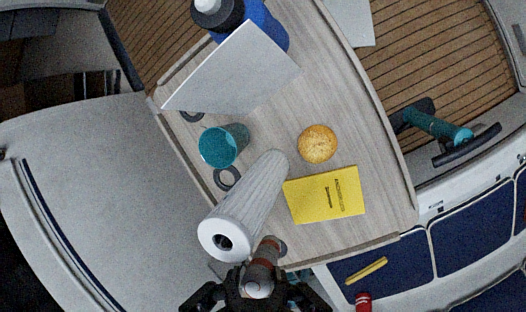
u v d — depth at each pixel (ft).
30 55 5.683
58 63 5.056
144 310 2.458
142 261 2.842
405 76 2.786
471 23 2.008
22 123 1.867
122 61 4.208
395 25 2.552
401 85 2.855
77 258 2.042
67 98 3.235
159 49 3.840
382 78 2.919
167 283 3.004
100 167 2.880
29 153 1.909
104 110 3.284
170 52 3.797
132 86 4.356
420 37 2.480
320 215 1.466
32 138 1.995
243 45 0.707
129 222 2.956
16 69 6.382
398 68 2.781
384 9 2.512
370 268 2.269
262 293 0.724
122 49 4.098
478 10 1.831
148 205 3.393
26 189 1.748
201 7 0.506
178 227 3.731
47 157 2.152
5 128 1.592
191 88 0.792
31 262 1.431
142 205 3.291
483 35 1.981
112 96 3.513
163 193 3.777
